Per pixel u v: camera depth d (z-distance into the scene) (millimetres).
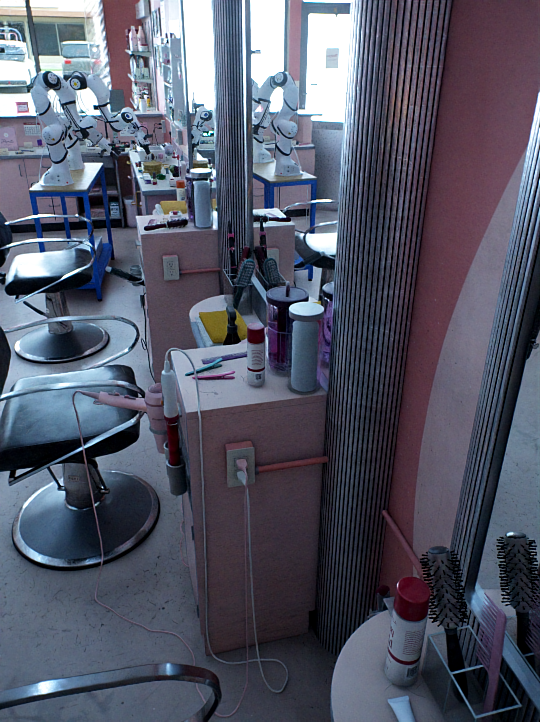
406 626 932
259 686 1860
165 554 2330
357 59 1201
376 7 1134
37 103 4083
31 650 1968
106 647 1977
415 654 962
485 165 1070
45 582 2210
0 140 5949
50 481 2712
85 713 1787
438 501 1380
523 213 767
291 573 1874
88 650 1967
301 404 1595
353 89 1234
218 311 2250
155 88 6689
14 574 2243
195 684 1865
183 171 4114
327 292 1549
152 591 2175
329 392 1586
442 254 1242
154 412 1764
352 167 1288
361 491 1629
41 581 2215
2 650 1968
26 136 6170
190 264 3041
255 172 2154
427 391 1370
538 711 855
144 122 6382
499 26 996
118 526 2384
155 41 6266
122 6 7409
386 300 1372
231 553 1773
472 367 1180
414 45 1138
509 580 905
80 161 4837
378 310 1385
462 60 1104
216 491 1655
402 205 1273
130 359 3752
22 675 1892
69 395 2299
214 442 1580
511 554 892
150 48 6629
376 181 1262
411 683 995
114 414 2154
